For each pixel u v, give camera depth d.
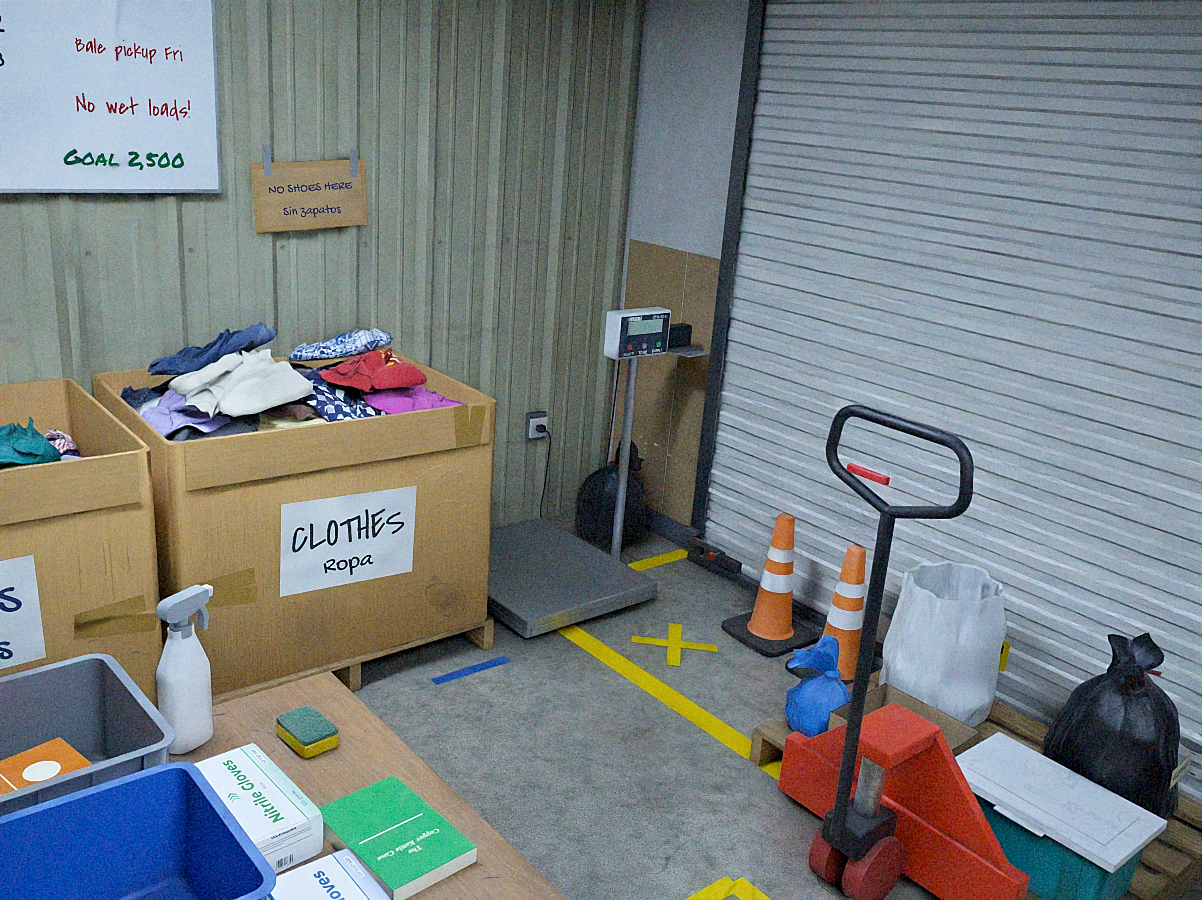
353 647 3.256
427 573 3.343
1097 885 2.365
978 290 3.278
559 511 4.754
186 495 2.789
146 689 2.858
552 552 4.163
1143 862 2.662
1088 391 3.064
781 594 3.747
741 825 2.831
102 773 1.400
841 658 3.540
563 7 4.002
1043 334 3.135
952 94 3.233
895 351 3.536
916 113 3.350
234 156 3.391
